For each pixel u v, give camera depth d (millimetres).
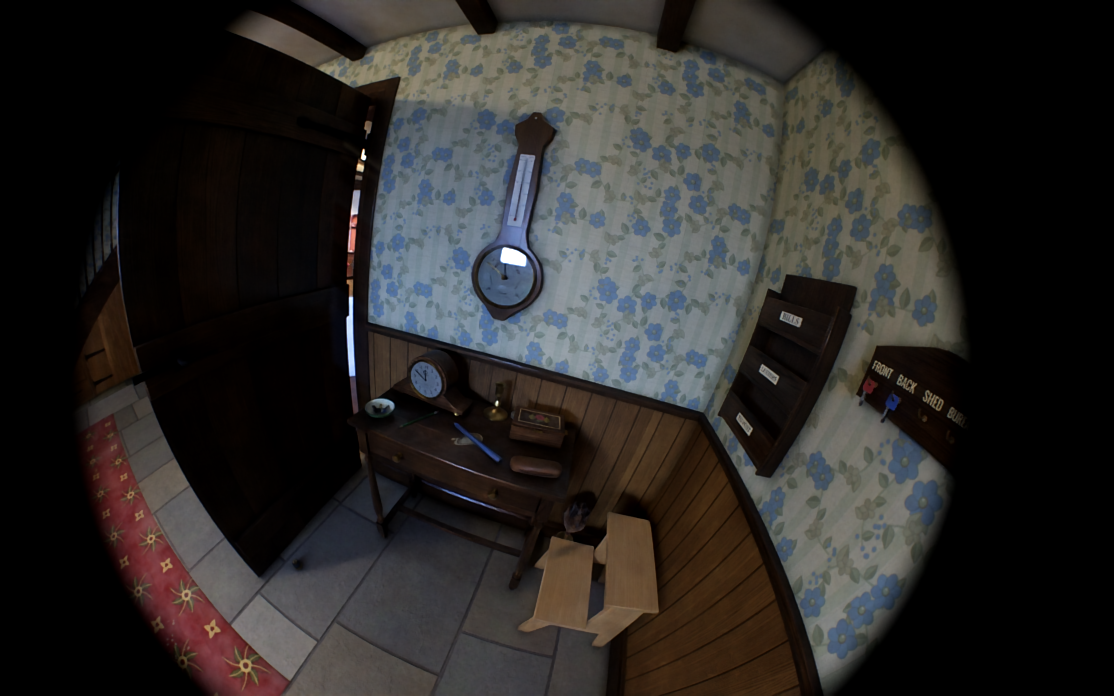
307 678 487
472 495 880
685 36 455
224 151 381
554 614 812
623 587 720
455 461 819
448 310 1073
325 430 1188
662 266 834
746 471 613
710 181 685
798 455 438
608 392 1016
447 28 621
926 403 146
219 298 549
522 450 925
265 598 688
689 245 785
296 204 714
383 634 768
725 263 770
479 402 1146
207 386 558
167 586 430
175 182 288
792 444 468
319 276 945
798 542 346
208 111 262
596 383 1033
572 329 987
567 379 1037
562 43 596
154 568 441
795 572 317
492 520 1442
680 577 707
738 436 635
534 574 1181
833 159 331
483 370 1131
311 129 604
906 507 144
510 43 627
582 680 716
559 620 791
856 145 241
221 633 444
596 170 771
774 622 295
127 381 1215
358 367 1285
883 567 141
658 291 867
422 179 903
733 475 643
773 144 554
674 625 598
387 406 961
